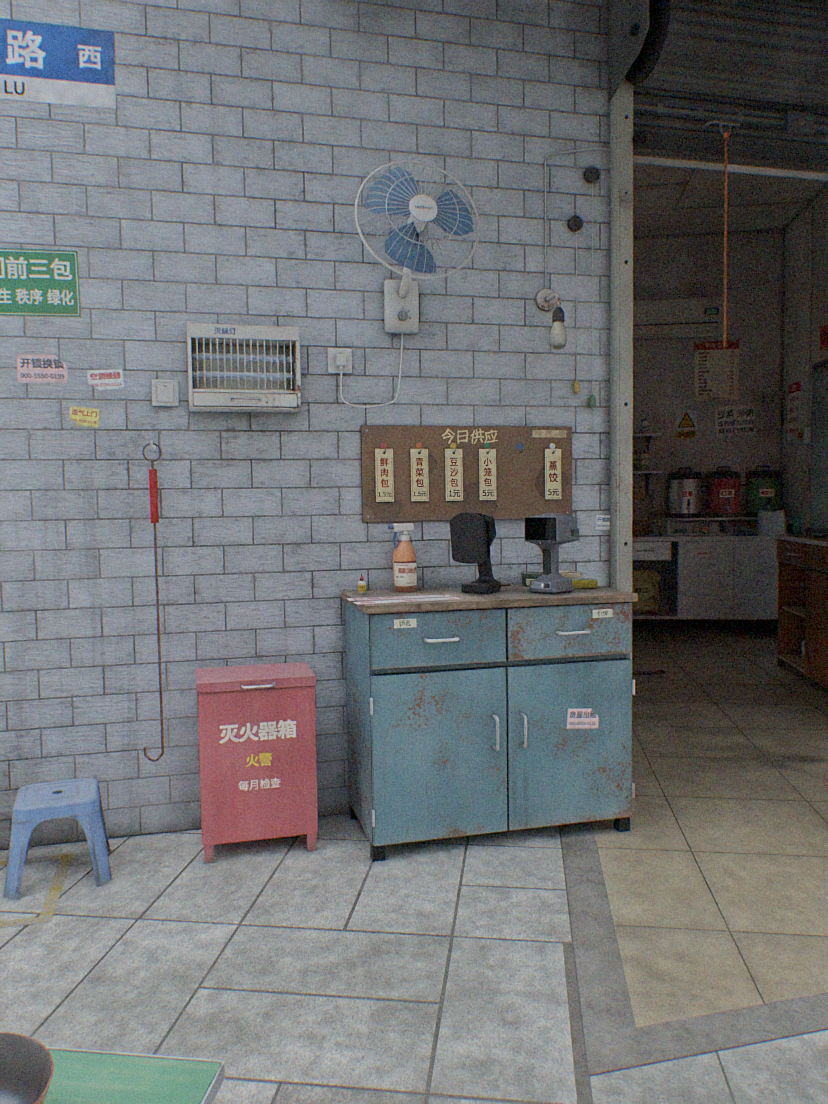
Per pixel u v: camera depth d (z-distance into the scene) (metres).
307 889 2.453
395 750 2.614
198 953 2.113
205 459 2.861
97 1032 1.802
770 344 7.077
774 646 6.282
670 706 4.531
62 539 2.764
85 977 2.015
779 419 7.053
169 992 1.946
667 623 7.328
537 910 2.309
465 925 2.233
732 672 5.379
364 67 2.920
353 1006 1.882
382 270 2.973
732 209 6.511
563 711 2.746
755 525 7.168
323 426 2.952
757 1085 1.612
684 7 2.805
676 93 3.170
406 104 2.962
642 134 3.143
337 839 2.816
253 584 2.923
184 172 2.794
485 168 3.045
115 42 2.721
